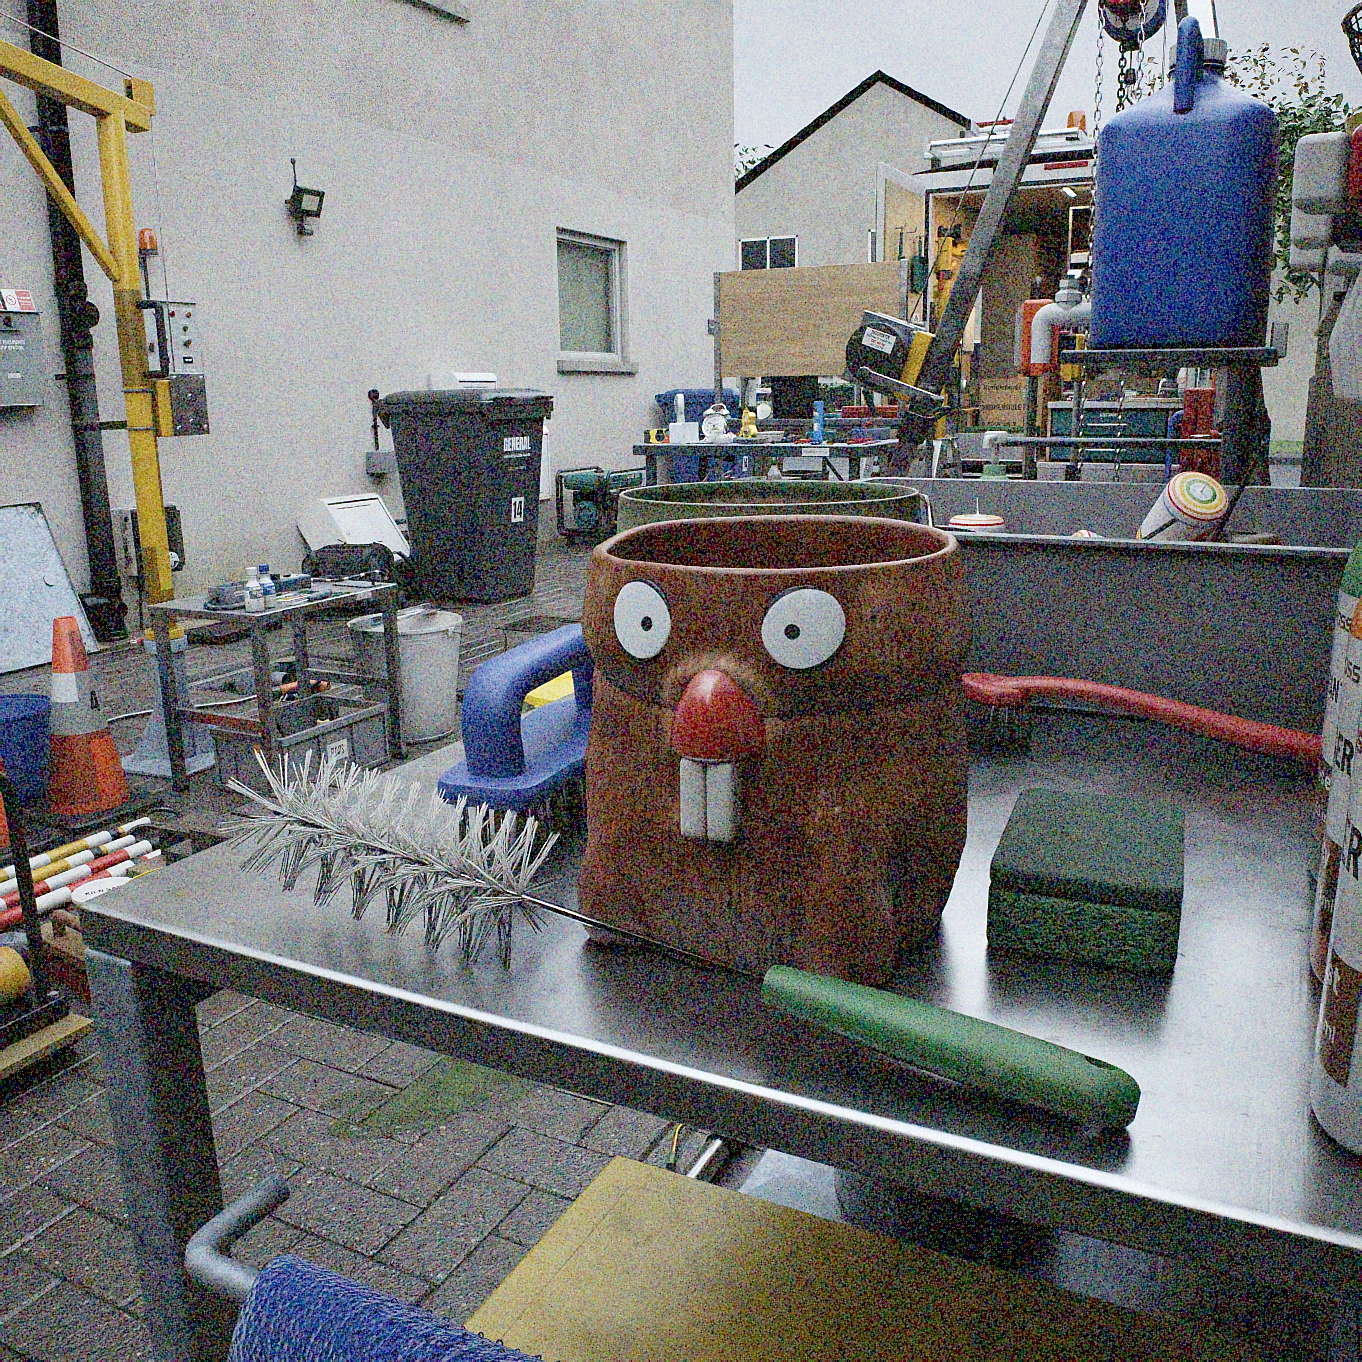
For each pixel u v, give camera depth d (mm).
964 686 656
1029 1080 314
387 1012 399
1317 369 7691
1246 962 405
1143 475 6647
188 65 5277
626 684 399
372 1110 1690
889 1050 334
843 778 380
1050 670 720
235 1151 1596
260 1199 436
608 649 399
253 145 5664
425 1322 364
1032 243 8043
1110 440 1453
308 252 6056
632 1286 720
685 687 376
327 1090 1738
